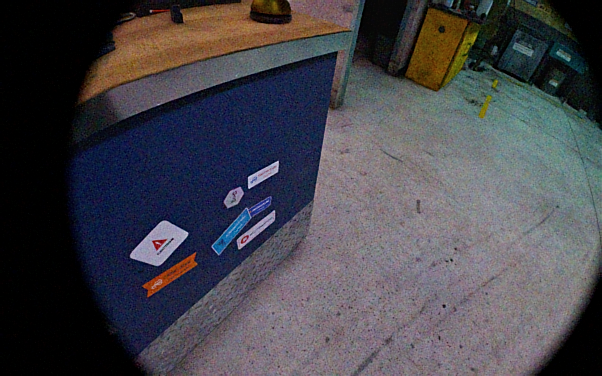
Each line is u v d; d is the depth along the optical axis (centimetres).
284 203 73.3
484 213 156.7
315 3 170.0
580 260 141.9
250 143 46.8
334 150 173.8
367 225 132.6
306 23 48.7
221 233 54.2
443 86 314.5
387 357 89.1
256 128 46.0
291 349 85.6
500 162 206.8
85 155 22.9
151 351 51.5
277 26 43.6
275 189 64.3
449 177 176.7
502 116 286.0
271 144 52.6
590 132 348.2
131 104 24.1
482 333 100.9
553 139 275.6
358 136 192.1
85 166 23.4
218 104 35.9
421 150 194.8
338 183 151.2
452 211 152.5
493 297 114.6
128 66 24.5
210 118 36.1
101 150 24.5
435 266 122.1
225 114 38.1
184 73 27.6
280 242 87.0
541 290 121.3
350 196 145.4
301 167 70.0
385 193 152.7
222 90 35.2
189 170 37.8
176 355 63.7
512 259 133.6
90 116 20.6
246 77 37.6
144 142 29.0
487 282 120.2
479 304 110.9
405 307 104.7
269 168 56.7
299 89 50.4
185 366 73.7
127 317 39.9
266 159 53.9
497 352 95.3
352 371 83.8
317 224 127.1
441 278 117.8
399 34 269.9
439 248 130.5
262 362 80.6
